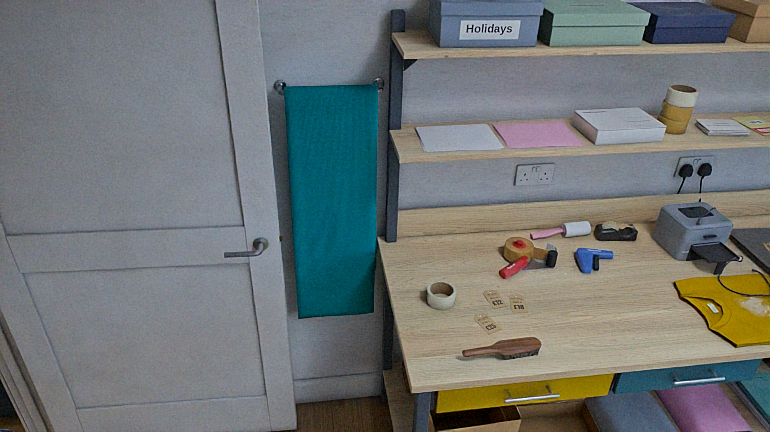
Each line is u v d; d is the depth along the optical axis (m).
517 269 1.958
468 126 1.895
